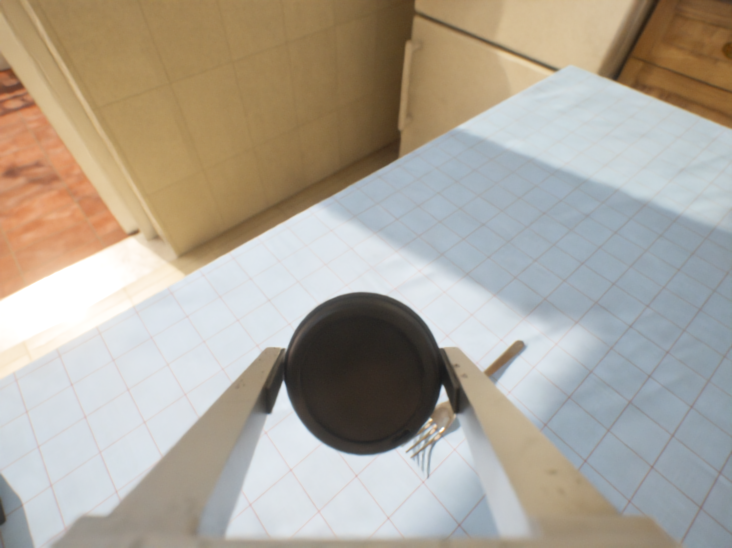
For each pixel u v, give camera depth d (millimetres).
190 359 440
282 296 493
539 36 956
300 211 1638
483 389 135
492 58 1078
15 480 366
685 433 394
